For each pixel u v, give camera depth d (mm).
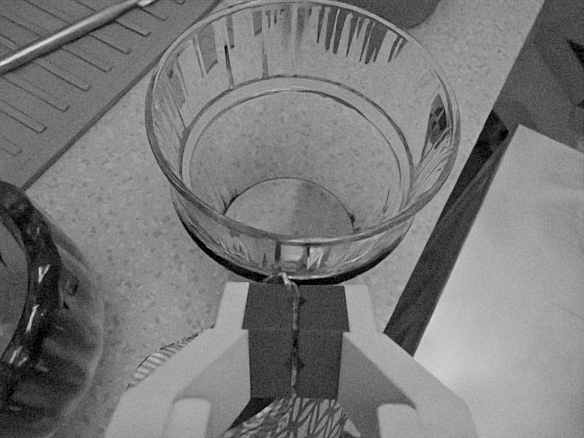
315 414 142
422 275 473
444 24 288
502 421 232
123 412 68
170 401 70
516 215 287
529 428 232
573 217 288
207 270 207
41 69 249
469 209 332
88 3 271
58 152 225
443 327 252
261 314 91
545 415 235
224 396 85
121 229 214
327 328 87
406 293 525
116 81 246
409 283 502
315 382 93
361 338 85
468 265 269
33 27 260
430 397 72
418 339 249
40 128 230
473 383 240
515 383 241
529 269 271
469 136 250
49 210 216
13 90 242
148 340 192
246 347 88
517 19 295
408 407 70
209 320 197
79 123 233
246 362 89
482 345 249
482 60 276
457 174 239
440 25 288
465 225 298
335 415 163
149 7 273
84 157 230
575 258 276
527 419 233
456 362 244
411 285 503
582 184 300
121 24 266
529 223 285
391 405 70
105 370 186
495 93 265
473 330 252
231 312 91
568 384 243
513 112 1114
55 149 225
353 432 870
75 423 177
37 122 232
